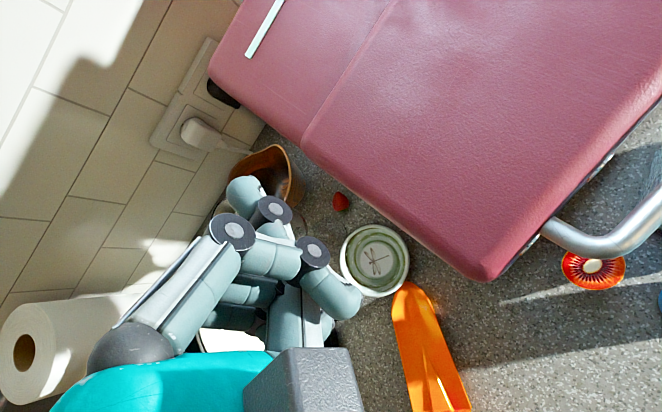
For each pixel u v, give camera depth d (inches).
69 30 13.85
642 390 14.73
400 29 8.53
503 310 16.92
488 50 7.64
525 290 16.64
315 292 4.78
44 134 15.29
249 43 12.02
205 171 22.68
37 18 13.07
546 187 6.94
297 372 2.40
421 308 18.20
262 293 5.06
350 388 2.53
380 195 8.34
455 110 7.79
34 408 31.52
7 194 15.73
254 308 5.64
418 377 17.81
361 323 19.75
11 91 13.76
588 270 14.75
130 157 18.53
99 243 20.41
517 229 7.10
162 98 17.84
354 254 19.91
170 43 16.59
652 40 6.54
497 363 16.82
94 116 16.18
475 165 7.50
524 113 7.22
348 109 8.90
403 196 8.07
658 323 14.72
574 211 16.19
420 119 8.09
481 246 7.29
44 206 17.08
